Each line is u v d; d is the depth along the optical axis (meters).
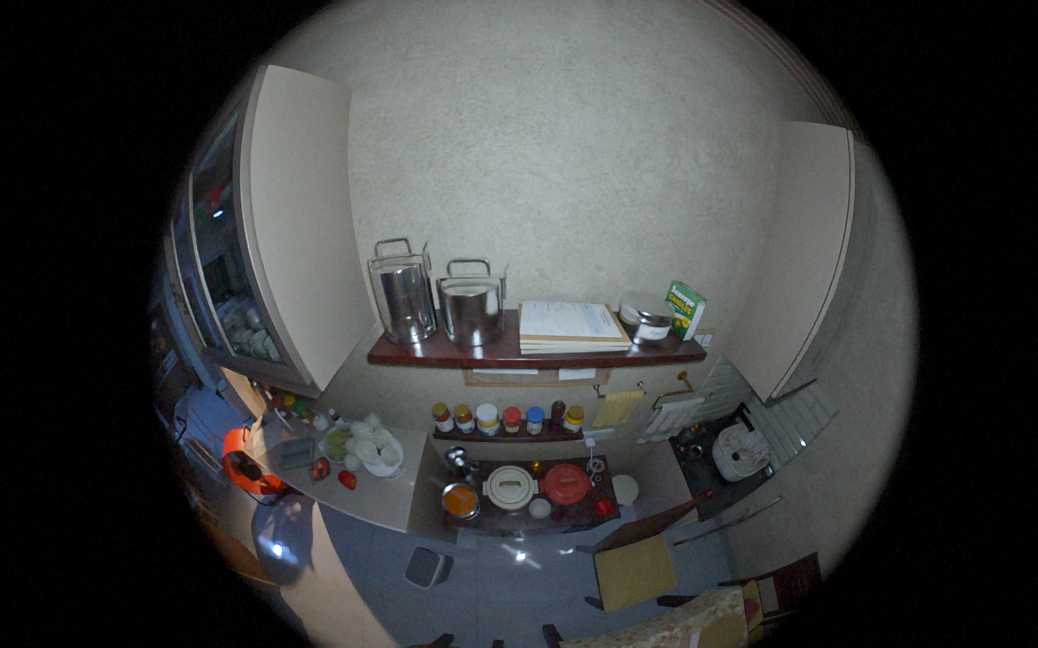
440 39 0.183
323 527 0.773
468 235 0.477
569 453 1.086
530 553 1.018
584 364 0.444
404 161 0.362
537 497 0.909
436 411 0.731
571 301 0.588
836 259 0.205
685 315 0.485
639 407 0.892
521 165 0.398
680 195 0.430
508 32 0.194
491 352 0.438
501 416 0.853
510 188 0.426
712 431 1.038
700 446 0.967
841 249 0.181
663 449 1.103
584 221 0.474
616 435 1.017
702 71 0.204
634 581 0.559
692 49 0.161
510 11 0.146
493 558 0.968
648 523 0.576
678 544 0.912
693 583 0.612
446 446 0.995
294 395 0.754
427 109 0.299
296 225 0.240
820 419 0.458
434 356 0.417
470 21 0.157
